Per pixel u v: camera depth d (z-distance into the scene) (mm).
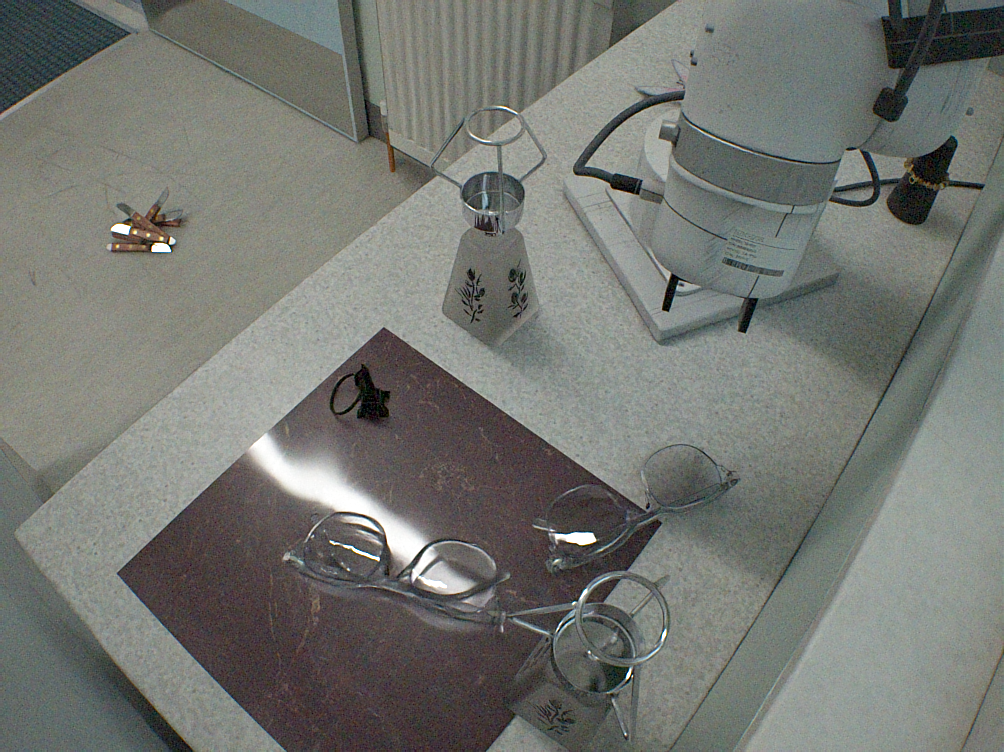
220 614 439
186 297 1593
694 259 347
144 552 458
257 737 400
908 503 308
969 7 242
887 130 283
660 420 524
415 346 554
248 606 442
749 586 458
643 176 554
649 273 577
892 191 651
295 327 561
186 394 526
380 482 492
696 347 560
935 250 629
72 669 426
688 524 481
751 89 284
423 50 1390
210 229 1707
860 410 532
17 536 460
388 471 496
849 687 265
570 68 1193
